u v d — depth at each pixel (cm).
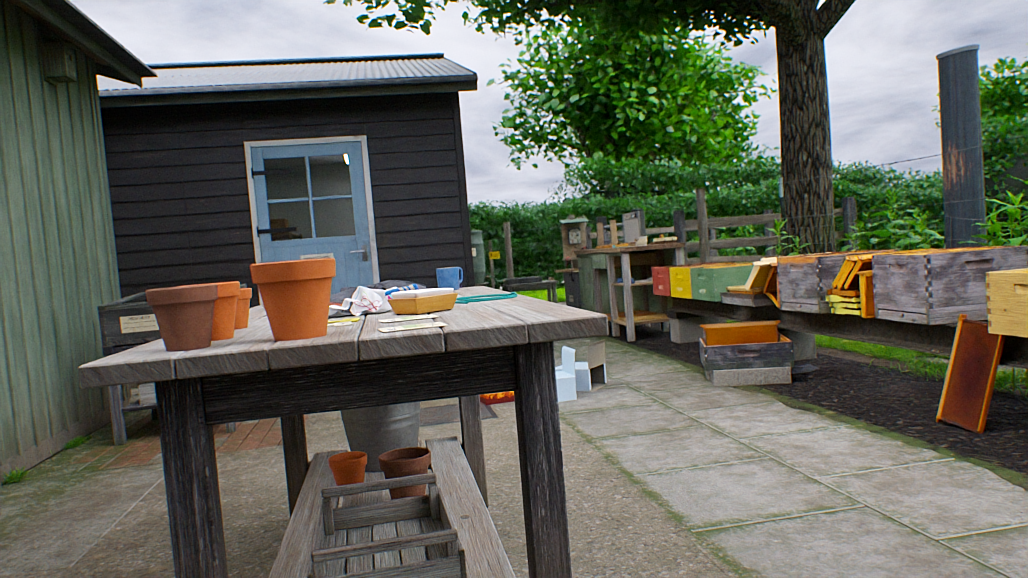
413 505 185.2
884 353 496.3
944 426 321.5
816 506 241.7
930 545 206.5
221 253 684.9
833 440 314.6
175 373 114.0
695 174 2278.2
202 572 126.3
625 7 809.0
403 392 132.3
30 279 403.0
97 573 235.0
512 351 135.3
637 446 330.2
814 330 447.7
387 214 707.9
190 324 120.8
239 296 158.5
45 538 272.1
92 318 481.9
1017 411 337.2
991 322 297.7
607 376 511.8
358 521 182.6
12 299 381.8
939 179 2377.0
